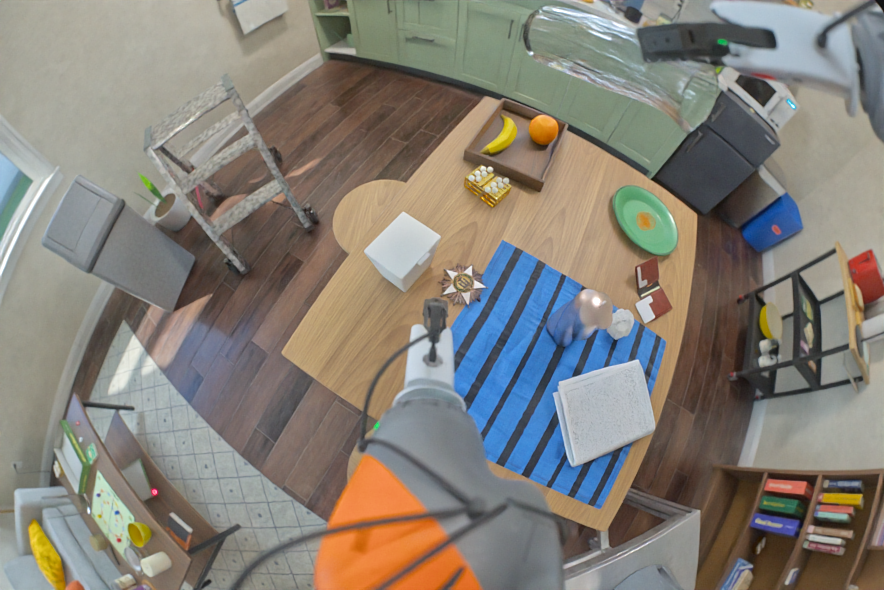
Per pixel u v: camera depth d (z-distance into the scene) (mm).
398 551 127
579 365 505
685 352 1261
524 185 621
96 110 725
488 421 480
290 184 1553
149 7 573
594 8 825
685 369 1235
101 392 1170
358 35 1631
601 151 667
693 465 1080
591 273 559
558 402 481
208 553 842
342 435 1175
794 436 727
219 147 1691
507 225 588
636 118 1268
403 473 177
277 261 1407
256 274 1388
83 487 615
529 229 586
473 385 498
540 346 516
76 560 491
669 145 1256
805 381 786
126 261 940
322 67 1966
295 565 978
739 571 504
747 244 1488
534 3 977
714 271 1407
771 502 577
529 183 608
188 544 835
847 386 462
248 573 91
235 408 1195
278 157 1557
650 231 588
